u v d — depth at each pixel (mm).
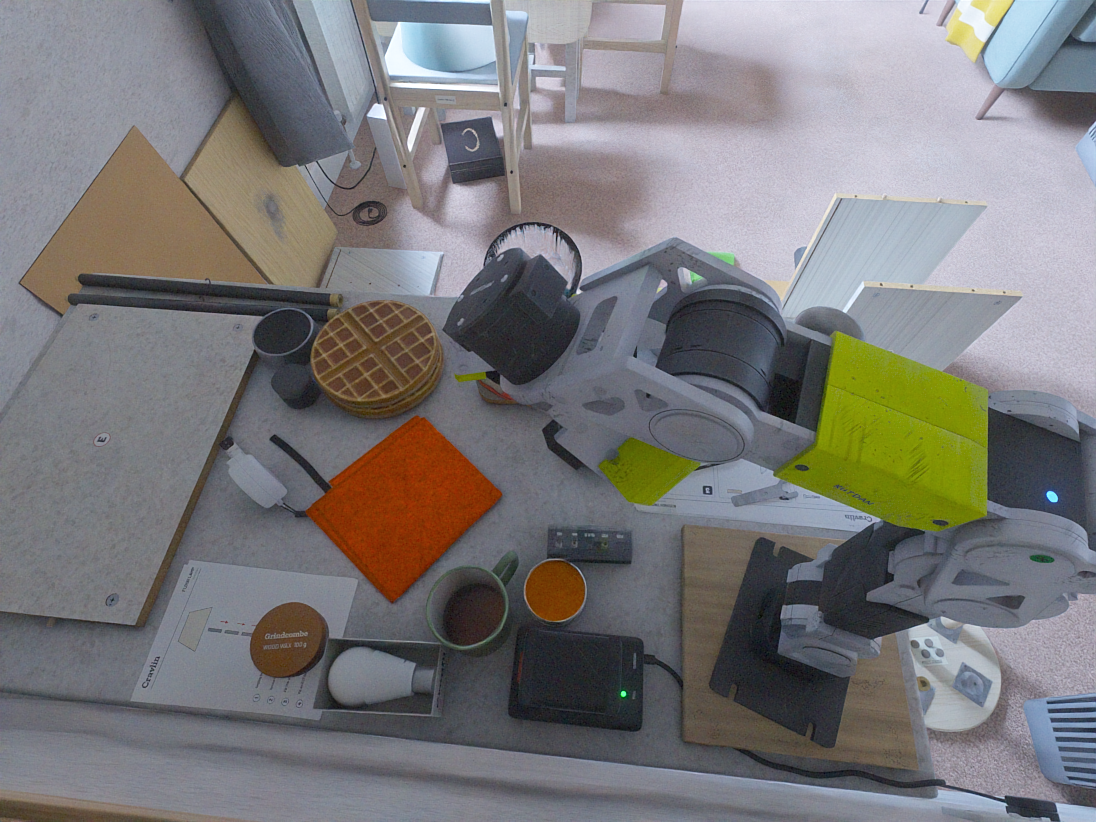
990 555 242
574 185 2041
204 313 827
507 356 274
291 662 585
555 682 508
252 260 1540
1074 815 1023
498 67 1530
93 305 837
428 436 732
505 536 676
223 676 604
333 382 740
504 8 1412
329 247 1886
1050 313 1732
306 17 1705
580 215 1966
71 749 472
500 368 285
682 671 596
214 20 1332
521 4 1807
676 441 254
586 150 2135
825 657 477
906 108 2233
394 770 578
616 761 566
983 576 273
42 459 716
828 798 833
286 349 768
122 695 598
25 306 991
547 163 2101
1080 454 252
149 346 800
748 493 694
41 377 776
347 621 631
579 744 571
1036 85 2022
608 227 1936
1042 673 1249
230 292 847
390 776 528
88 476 703
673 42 2123
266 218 1587
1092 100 2243
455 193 2029
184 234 1318
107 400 757
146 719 890
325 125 1526
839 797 875
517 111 2257
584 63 2413
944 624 1266
